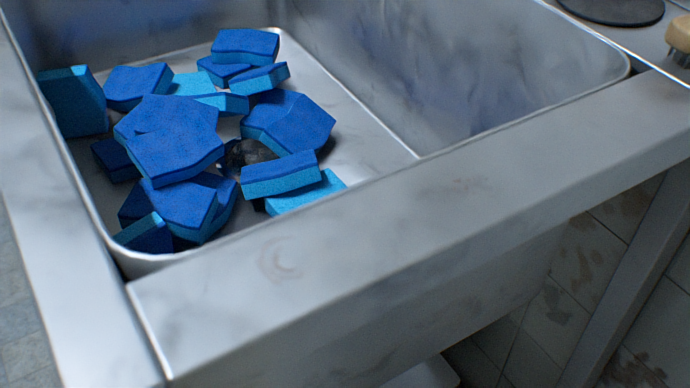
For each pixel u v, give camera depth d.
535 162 0.430
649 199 0.730
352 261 0.361
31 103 0.461
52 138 0.434
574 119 0.467
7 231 1.568
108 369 0.307
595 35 0.559
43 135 0.435
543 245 0.631
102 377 0.304
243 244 0.368
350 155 0.886
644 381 0.842
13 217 0.378
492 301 0.649
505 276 0.627
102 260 0.356
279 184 0.769
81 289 0.341
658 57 0.534
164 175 0.735
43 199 0.390
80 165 0.854
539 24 0.610
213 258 0.360
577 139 0.449
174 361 0.311
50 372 1.292
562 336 0.961
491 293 0.635
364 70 0.935
